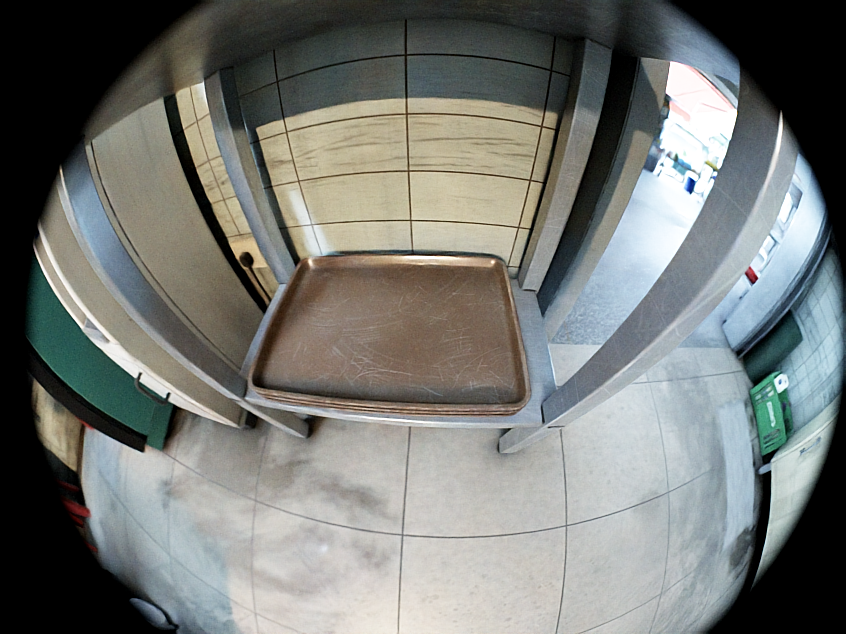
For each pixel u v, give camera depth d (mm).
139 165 138
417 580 389
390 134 308
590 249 383
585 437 592
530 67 199
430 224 450
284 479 513
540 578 375
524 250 486
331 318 396
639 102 157
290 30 98
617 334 190
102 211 61
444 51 193
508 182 369
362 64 205
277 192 377
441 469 558
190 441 519
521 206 404
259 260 494
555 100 236
